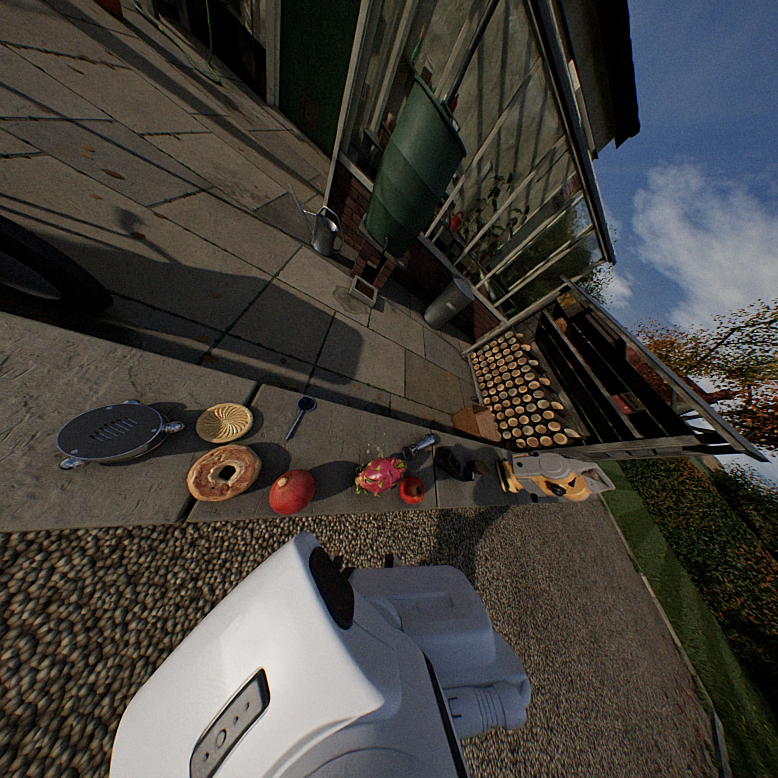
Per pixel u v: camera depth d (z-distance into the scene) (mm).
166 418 261
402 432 539
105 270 688
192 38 1874
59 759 311
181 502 245
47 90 841
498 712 82
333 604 67
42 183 689
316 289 1336
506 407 1746
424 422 1405
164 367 293
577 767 844
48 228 646
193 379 308
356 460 417
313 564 74
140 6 1536
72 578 379
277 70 2199
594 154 2483
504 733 727
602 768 919
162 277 788
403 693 58
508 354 1919
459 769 50
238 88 1998
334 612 65
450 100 1097
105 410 220
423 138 997
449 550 942
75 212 710
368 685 54
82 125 866
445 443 636
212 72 1802
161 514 232
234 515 269
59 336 245
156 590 427
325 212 1677
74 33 1060
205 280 891
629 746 1090
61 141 786
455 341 2580
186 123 1286
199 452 275
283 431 355
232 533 534
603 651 1343
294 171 1931
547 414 1439
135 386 266
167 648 406
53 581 367
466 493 589
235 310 914
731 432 755
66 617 360
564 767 809
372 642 66
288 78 2260
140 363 279
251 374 830
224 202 1178
